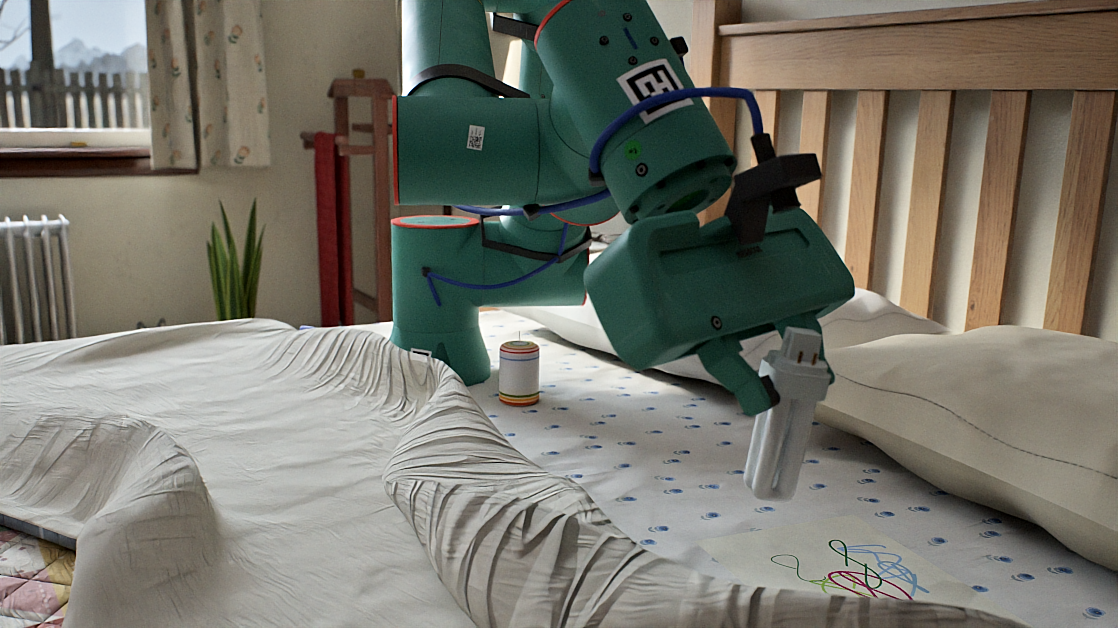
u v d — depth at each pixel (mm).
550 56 616
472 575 610
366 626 655
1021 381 903
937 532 860
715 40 1839
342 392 1150
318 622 659
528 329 1585
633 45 589
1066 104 1359
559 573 586
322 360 1218
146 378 1212
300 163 3241
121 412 1078
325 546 769
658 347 508
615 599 557
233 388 1174
